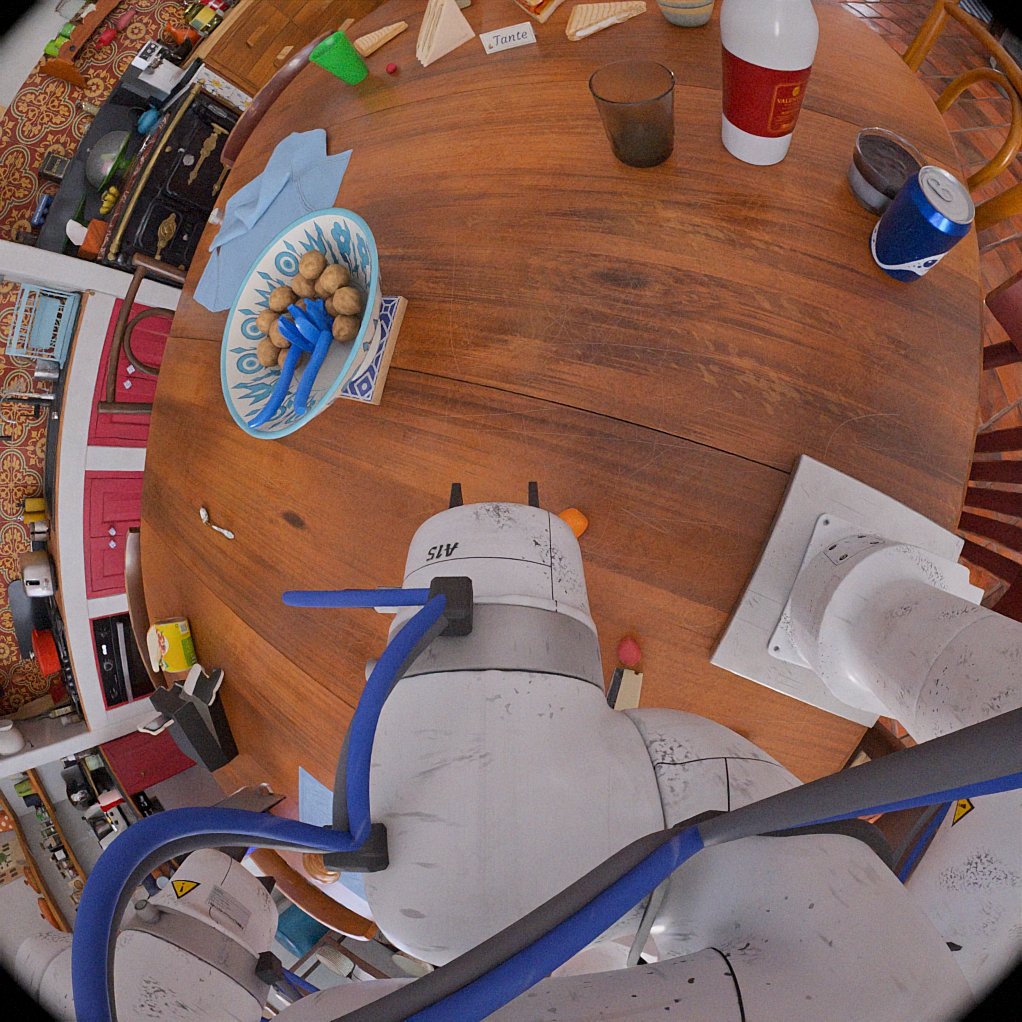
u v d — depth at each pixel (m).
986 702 0.070
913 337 0.238
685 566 0.332
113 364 0.636
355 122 0.470
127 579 0.789
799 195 0.266
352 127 0.472
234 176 0.614
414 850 0.069
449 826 0.073
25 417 1.047
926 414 0.239
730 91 0.206
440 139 0.409
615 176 0.334
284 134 0.548
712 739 0.088
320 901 0.627
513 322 0.382
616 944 0.264
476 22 0.382
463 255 0.401
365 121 0.461
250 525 0.549
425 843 0.070
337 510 0.474
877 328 0.253
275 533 0.524
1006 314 0.197
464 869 0.066
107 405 0.636
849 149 0.231
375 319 0.326
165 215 1.015
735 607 0.309
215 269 0.605
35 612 1.228
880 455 0.261
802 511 0.279
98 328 0.990
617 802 0.077
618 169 0.332
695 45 0.274
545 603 0.118
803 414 0.288
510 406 0.387
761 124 0.220
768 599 0.291
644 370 0.339
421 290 0.421
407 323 0.429
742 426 0.310
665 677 0.340
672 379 0.330
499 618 0.110
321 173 0.475
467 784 0.079
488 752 0.085
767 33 0.123
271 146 0.562
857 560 0.208
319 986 1.040
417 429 0.427
